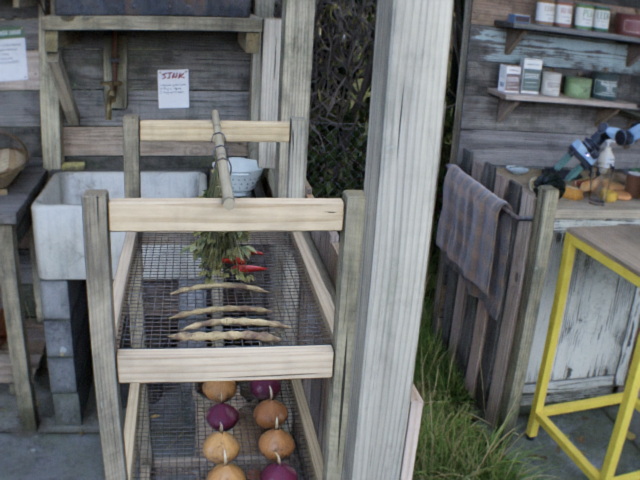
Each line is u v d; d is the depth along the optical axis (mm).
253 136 1403
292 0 1679
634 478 2131
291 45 1716
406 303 900
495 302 2475
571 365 2695
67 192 2600
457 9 4430
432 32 789
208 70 2688
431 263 4182
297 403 1383
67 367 2394
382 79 819
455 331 2960
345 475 1024
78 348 2498
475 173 2746
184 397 2512
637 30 2674
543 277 2289
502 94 2688
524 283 2341
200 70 2683
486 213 2440
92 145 2703
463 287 2875
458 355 2922
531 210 2278
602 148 3021
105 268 875
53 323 2330
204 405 2086
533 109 2902
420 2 775
